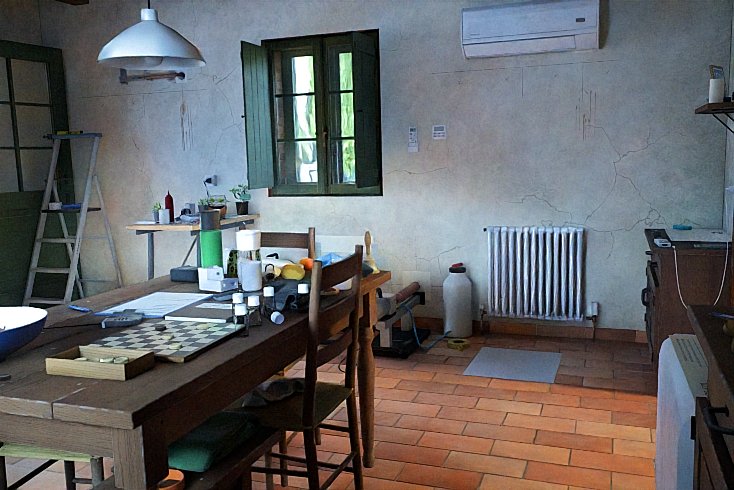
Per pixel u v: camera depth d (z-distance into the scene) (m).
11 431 1.444
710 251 3.161
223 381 1.604
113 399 1.269
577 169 4.184
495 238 4.287
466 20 4.093
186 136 5.129
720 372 0.974
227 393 1.622
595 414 3.069
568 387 3.426
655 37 3.939
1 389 1.347
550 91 4.178
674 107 3.954
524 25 3.979
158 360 1.506
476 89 4.332
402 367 3.814
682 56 3.904
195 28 4.980
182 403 1.452
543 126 4.219
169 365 1.469
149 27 1.846
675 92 3.941
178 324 1.785
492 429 2.931
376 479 2.509
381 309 3.789
